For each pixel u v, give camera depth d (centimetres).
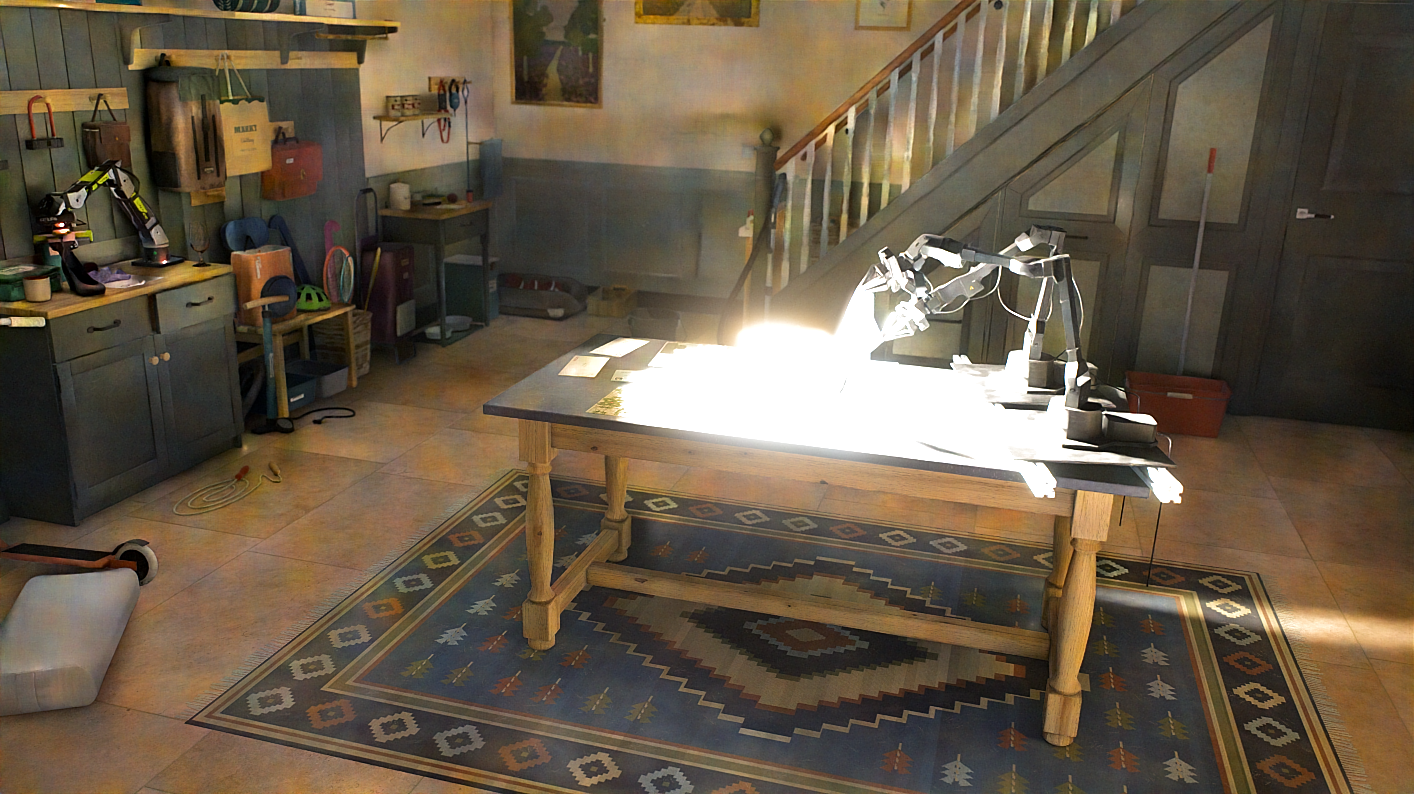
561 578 340.5
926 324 304.7
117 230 446.6
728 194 722.0
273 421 498.3
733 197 722.3
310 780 264.9
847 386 323.2
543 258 771.7
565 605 334.8
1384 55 507.5
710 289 744.5
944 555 395.5
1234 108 530.4
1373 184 524.0
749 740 285.2
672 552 390.4
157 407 424.2
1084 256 569.2
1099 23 634.6
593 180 745.4
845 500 442.8
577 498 434.2
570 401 301.1
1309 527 432.2
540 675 311.3
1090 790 270.2
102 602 317.4
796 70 688.5
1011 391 308.0
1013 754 283.2
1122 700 309.0
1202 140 538.1
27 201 405.1
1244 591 376.1
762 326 624.9
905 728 292.6
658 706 298.6
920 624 322.2
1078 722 283.3
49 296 383.1
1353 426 557.8
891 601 360.7
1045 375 309.4
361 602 348.3
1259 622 355.3
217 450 467.1
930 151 575.3
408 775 267.9
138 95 449.3
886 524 420.0
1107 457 258.8
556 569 374.7
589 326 704.5
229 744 277.2
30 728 280.8
